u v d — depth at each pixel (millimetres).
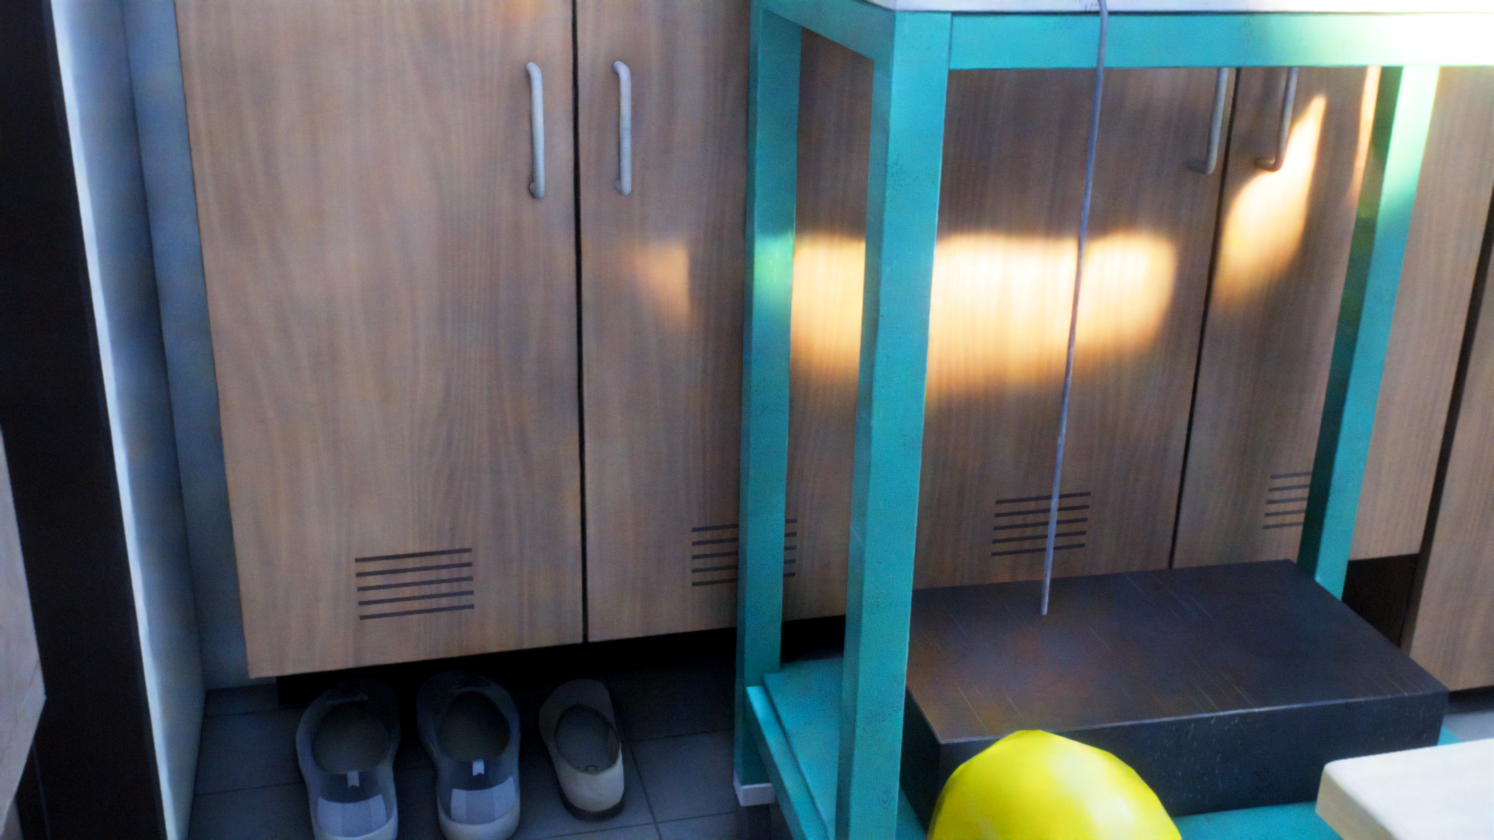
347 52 1248
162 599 1532
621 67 1282
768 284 1349
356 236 1303
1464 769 280
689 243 1381
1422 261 1592
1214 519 1643
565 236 1350
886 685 1086
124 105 1522
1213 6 953
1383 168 1442
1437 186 1564
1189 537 1644
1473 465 1708
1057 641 1361
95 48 1365
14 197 1174
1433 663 1801
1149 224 1494
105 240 1342
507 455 1410
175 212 1649
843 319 1447
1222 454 1615
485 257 1338
